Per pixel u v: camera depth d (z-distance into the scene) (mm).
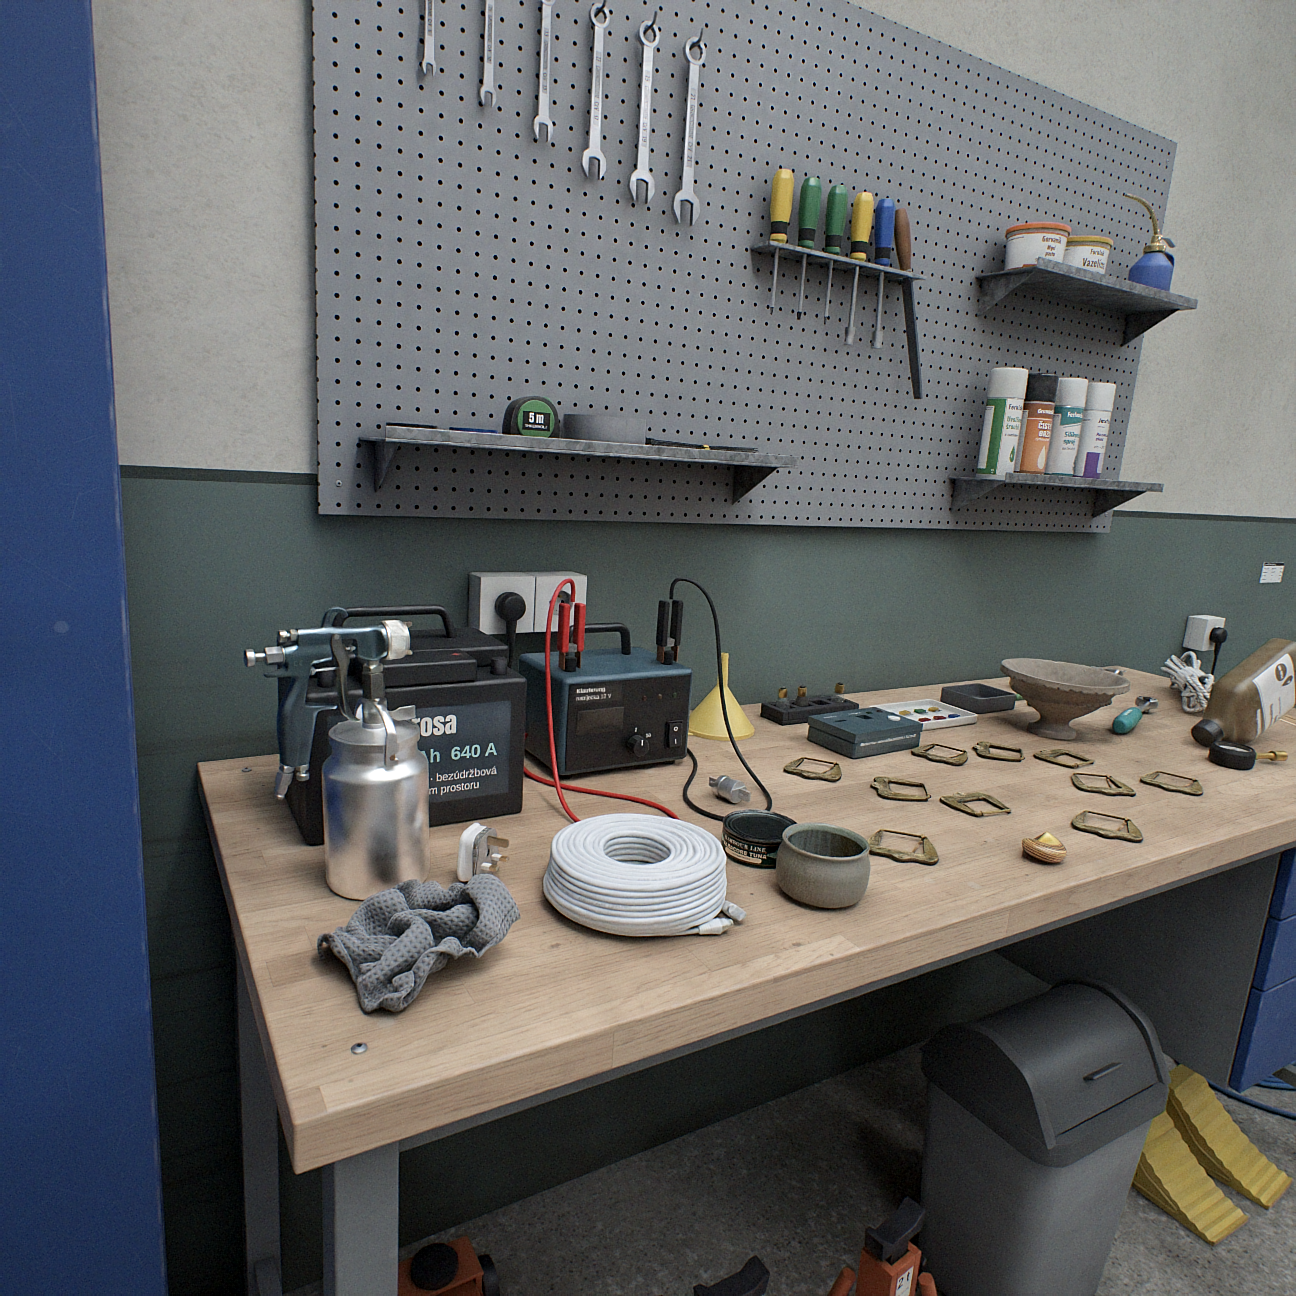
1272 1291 1489
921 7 1459
